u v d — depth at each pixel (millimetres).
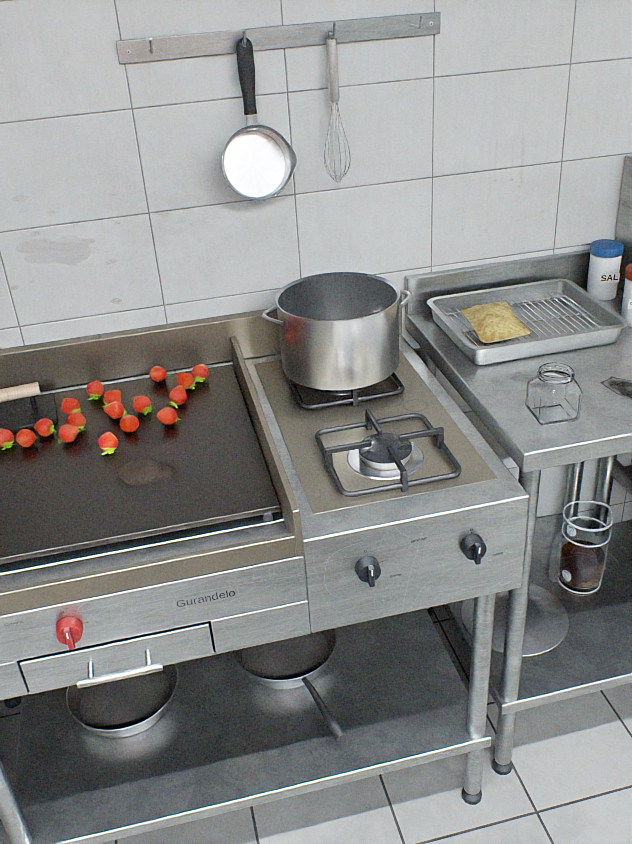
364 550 1313
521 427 1441
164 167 1614
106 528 1331
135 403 1626
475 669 1597
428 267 1853
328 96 1619
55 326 1721
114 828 1571
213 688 1850
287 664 1892
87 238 1647
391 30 1575
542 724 1974
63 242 1640
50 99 1507
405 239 1807
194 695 1837
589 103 1749
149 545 1336
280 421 1585
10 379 1720
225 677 1876
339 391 1666
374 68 1613
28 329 1711
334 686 1835
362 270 1820
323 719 1760
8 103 1494
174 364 1790
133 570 1227
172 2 1475
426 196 1769
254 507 1356
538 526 2237
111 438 1511
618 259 1835
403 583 1369
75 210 1615
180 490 1410
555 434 1416
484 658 1575
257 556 1269
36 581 1276
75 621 1237
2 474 1485
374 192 1738
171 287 1738
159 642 1306
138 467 1478
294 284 1683
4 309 1679
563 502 2310
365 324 1524
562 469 2248
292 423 1575
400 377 1707
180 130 1587
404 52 1611
